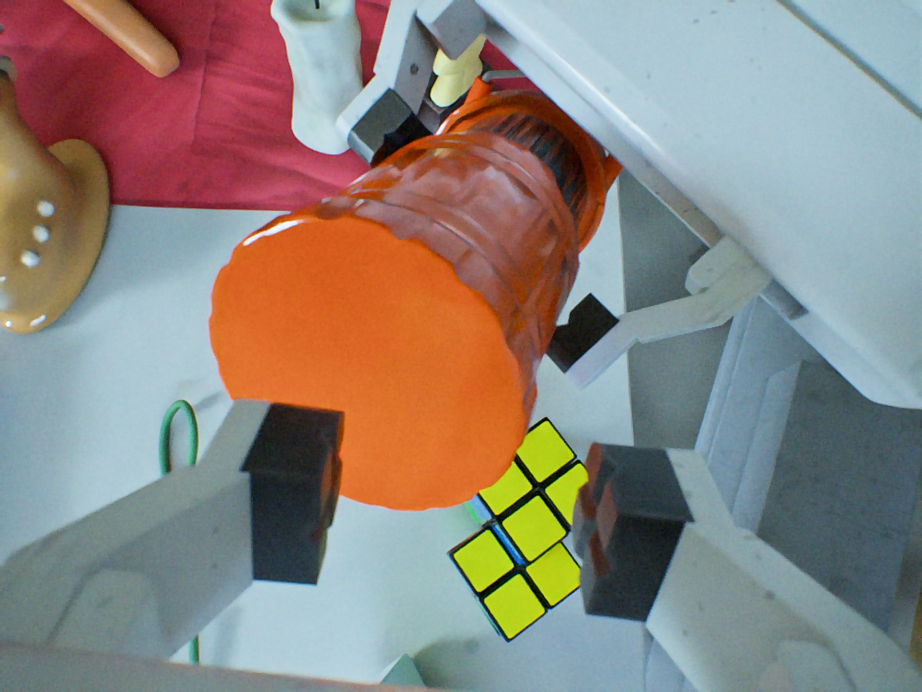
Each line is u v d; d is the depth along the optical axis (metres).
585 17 0.147
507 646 0.384
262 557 0.084
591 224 0.213
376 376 0.125
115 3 0.466
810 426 0.940
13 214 0.383
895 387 0.131
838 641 0.065
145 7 0.500
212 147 0.468
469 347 0.115
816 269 0.133
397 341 0.119
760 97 0.137
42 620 0.056
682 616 0.082
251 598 0.384
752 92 0.137
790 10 0.138
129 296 0.434
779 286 0.162
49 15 0.494
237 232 0.451
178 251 0.445
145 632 0.060
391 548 0.396
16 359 0.418
